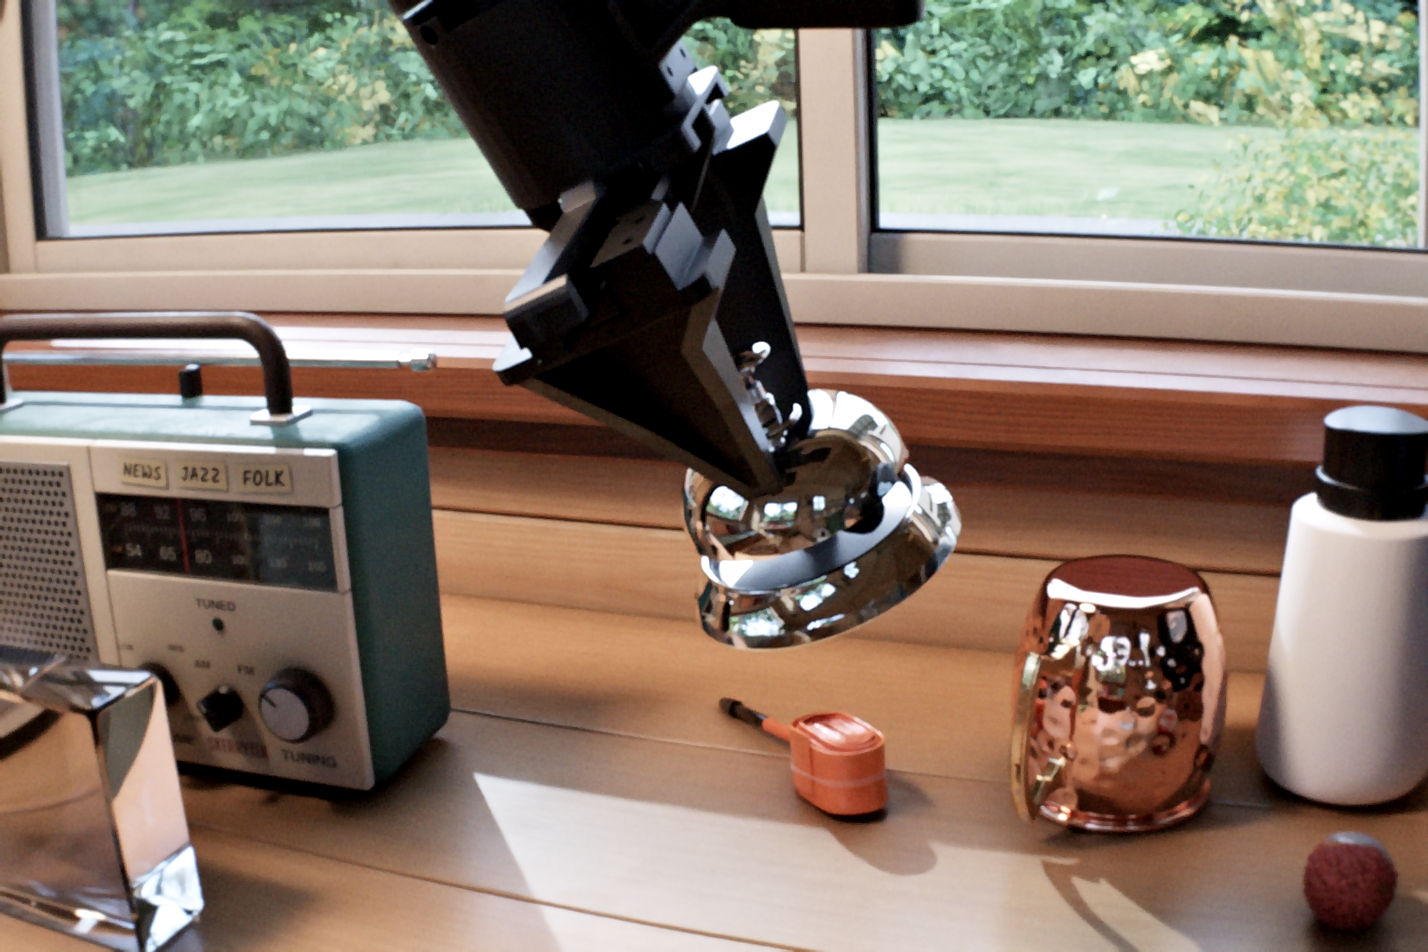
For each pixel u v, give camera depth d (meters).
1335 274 0.776
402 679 0.640
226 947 0.514
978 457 0.735
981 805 0.608
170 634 0.629
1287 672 0.580
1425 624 0.552
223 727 0.613
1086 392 0.683
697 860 0.575
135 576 0.627
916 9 0.338
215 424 0.624
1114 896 0.530
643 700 0.728
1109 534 0.735
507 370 0.360
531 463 0.847
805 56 0.830
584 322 0.340
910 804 0.612
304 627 0.606
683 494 0.434
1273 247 0.788
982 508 0.757
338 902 0.547
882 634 0.795
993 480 0.735
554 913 0.539
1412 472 0.548
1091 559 0.613
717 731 0.691
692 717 0.707
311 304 0.979
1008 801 0.609
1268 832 0.565
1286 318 0.755
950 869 0.559
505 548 0.868
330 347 0.852
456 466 0.867
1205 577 0.723
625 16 0.358
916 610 0.784
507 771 0.656
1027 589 0.758
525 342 0.328
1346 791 0.565
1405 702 0.555
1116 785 0.567
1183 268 0.808
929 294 0.826
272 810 0.621
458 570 0.885
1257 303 0.759
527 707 0.724
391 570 0.627
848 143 0.834
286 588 0.605
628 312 0.345
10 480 0.635
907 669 0.752
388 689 0.627
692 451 0.398
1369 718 0.556
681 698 0.729
